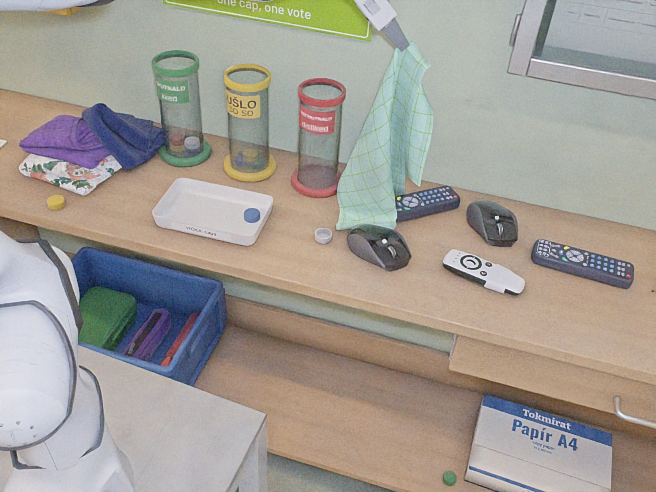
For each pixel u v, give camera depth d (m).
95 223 1.154
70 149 1.229
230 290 1.699
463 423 1.567
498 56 1.107
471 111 1.185
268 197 1.192
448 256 1.109
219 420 1.043
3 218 1.618
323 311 1.645
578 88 1.101
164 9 1.237
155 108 1.393
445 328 1.037
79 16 1.302
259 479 1.134
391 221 1.157
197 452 1.000
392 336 1.628
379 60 1.174
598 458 1.458
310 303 1.640
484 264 1.097
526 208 1.252
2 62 1.437
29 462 0.812
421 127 1.049
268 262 1.103
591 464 1.446
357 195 1.160
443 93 1.178
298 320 1.661
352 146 1.307
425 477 1.458
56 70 1.406
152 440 1.011
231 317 1.734
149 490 0.951
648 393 1.010
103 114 1.258
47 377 0.649
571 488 1.403
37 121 1.388
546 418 1.529
